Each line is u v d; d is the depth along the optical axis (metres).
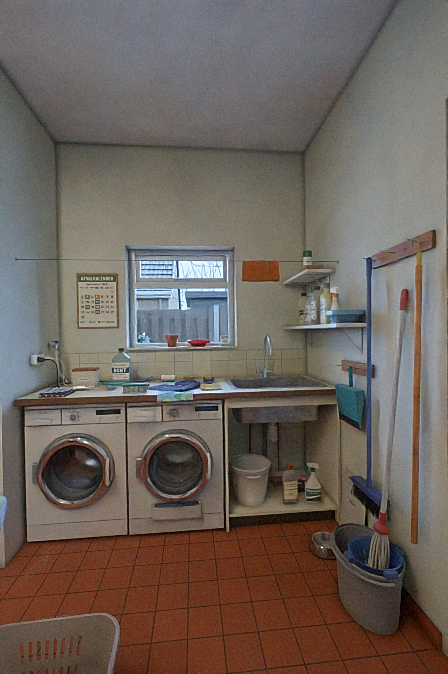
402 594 1.464
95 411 1.944
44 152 2.282
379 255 1.591
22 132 1.985
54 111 2.129
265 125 2.306
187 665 1.206
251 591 1.547
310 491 2.138
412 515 1.316
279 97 2.033
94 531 1.957
